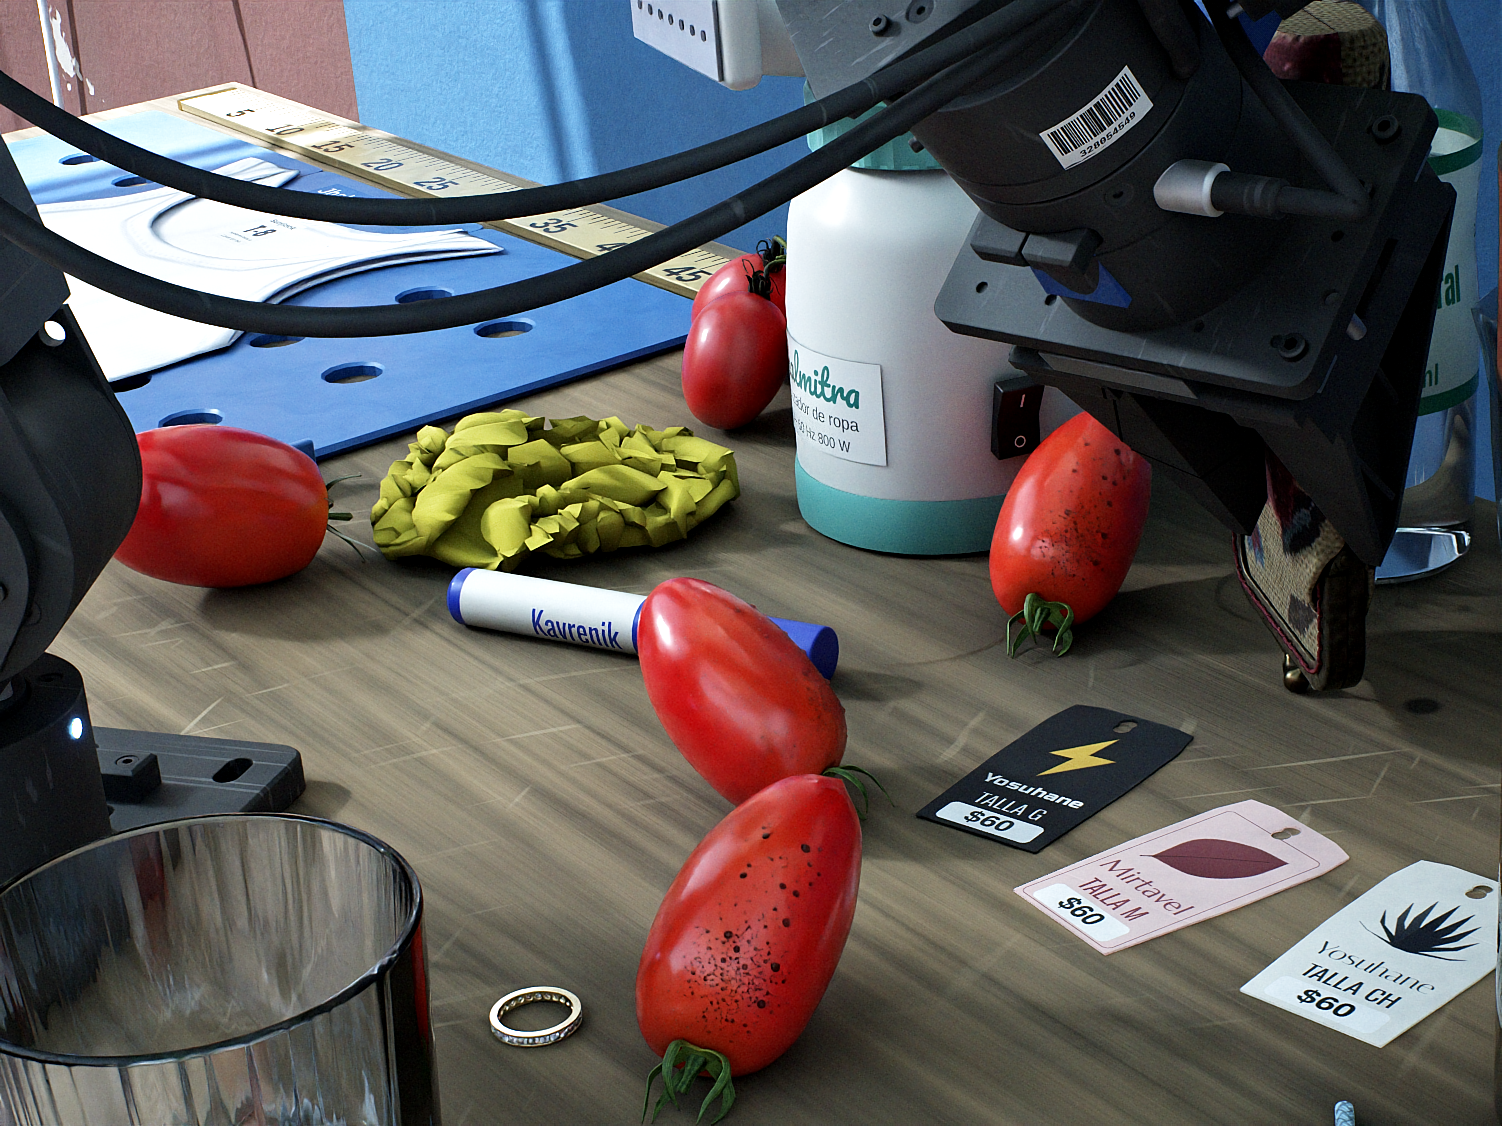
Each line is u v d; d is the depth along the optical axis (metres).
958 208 0.825
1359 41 0.654
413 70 1.574
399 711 0.793
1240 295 0.616
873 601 0.836
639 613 0.804
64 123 0.517
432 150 1.357
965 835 0.702
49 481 0.611
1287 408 0.616
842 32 0.569
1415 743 0.728
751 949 0.595
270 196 0.519
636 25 0.843
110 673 0.832
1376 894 0.659
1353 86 0.656
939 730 0.756
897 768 0.738
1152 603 0.819
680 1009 0.595
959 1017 0.627
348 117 1.656
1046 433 0.854
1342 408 0.629
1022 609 0.799
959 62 0.537
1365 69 0.655
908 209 0.826
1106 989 0.633
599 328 1.074
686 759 0.716
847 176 0.839
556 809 0.732
